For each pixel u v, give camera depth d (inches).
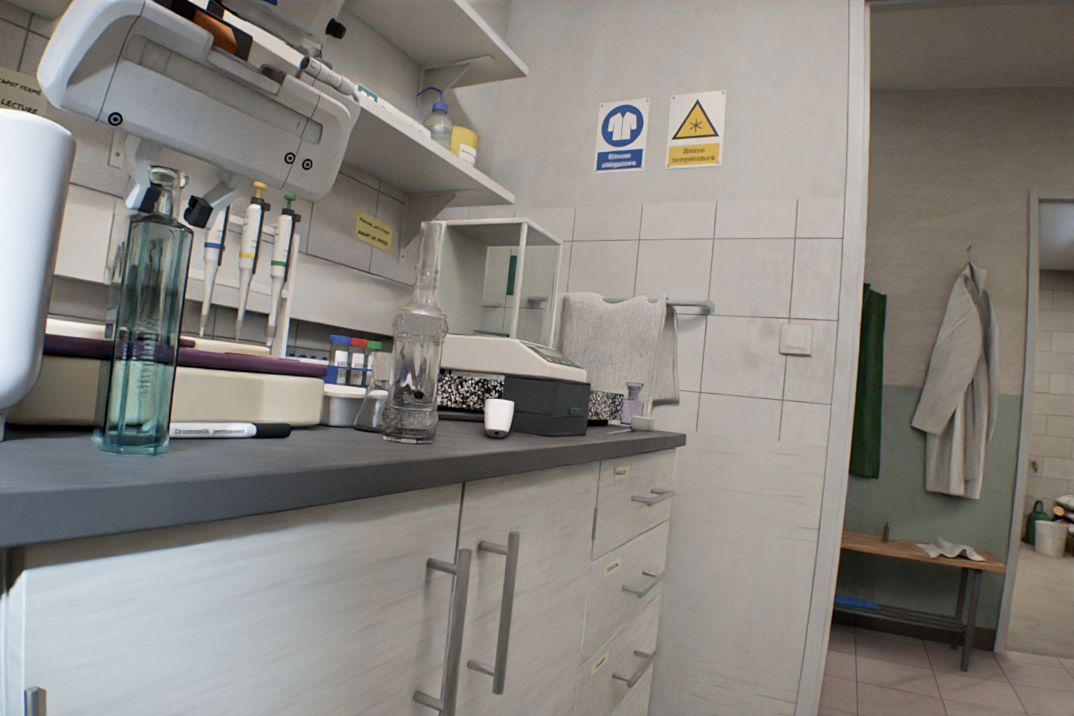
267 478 15.17
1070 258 201.03
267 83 14.89
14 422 15.64
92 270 34.97
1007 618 99.10
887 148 115.42
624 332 64.04
